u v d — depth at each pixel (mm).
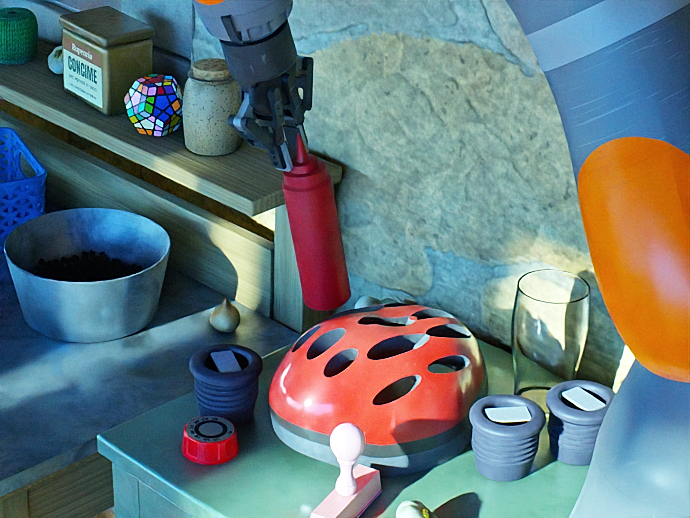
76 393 1855
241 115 1638
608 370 1770
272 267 2035
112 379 1891
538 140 1775
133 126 2084
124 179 2216
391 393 1759
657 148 1192
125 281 1939
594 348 1778
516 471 1592
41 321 1968
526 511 1549
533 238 1812
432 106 1878
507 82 1789
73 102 2157
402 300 1993
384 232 1983
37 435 1764
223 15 1575
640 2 1215
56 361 1924
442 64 1851
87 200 2293
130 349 1962
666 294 1168
